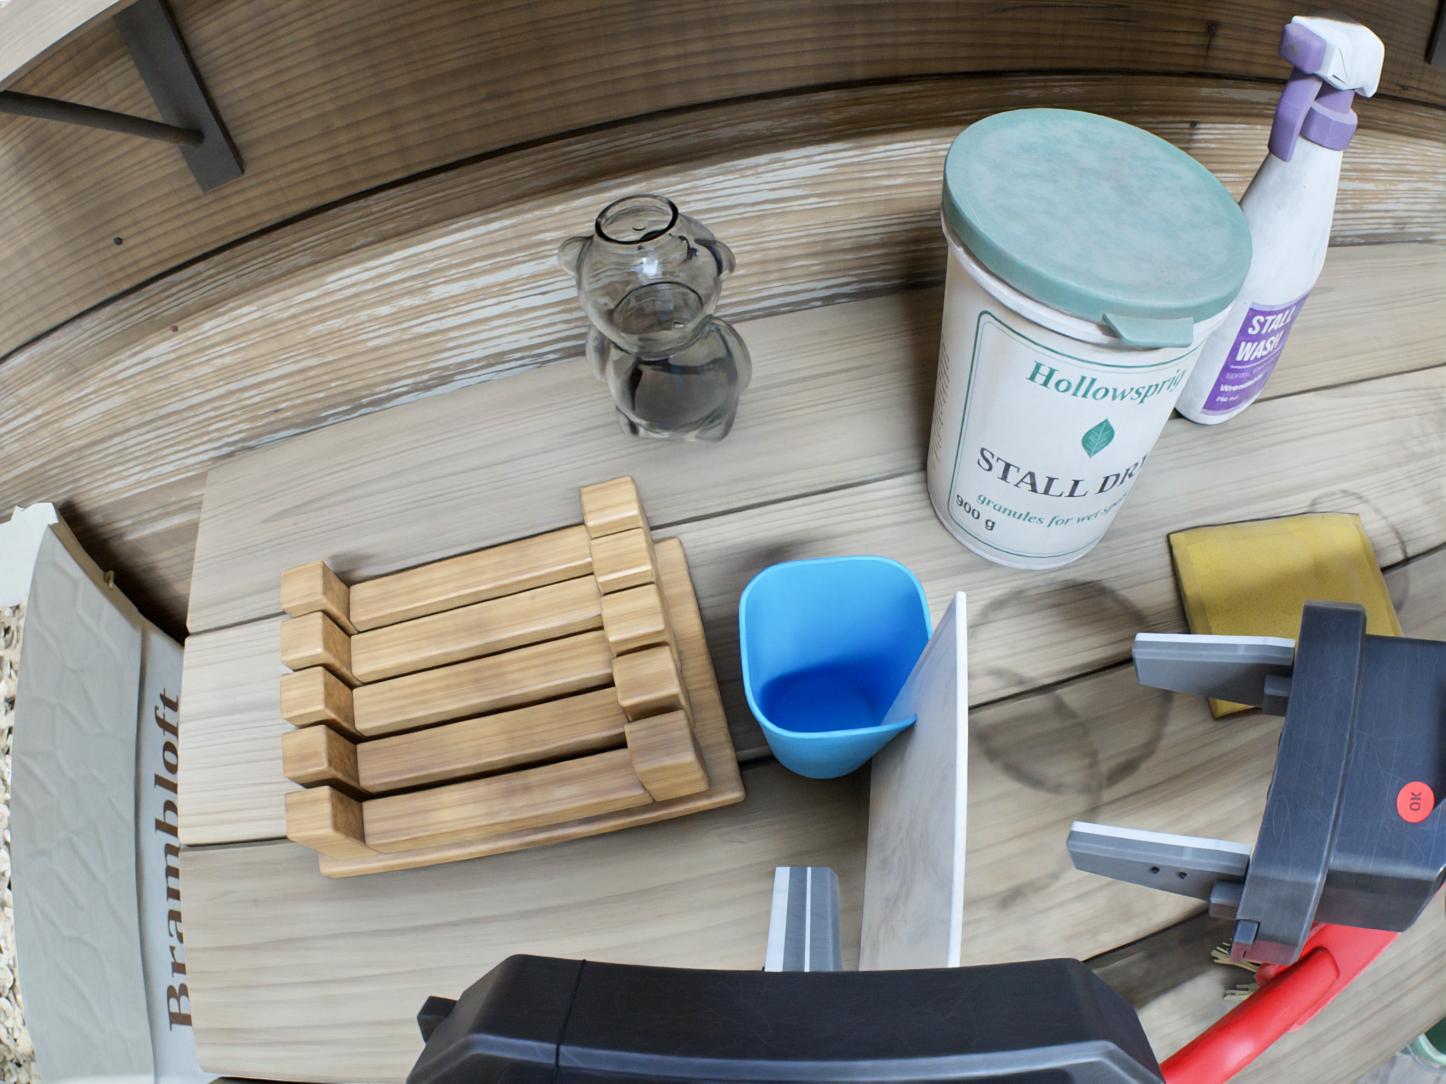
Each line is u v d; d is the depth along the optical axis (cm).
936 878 21.3
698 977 12.0
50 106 18.4
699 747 34.4
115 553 55.7
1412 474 40.1
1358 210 48.3
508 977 11.9
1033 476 33.0
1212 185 26.0
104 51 25.0
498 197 39.7
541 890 34.7
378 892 34.9
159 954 43.6
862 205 44.7
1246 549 38.2
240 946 33.6
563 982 11.8
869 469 43.8
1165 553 39.6
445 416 48.5
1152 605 38.4
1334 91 25.0
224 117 30.8
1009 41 36.0
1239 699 25.4
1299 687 20.8
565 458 46.0
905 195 44.5
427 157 36.6
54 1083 26.5
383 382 48.8
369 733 36.2
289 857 36.0
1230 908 19.7
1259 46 35.8
